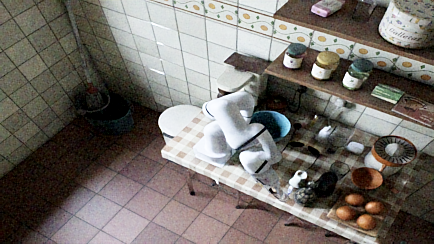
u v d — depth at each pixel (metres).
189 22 1.670
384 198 1.534
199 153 1.612
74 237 2.178
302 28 1.382
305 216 1.509
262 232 2.186
